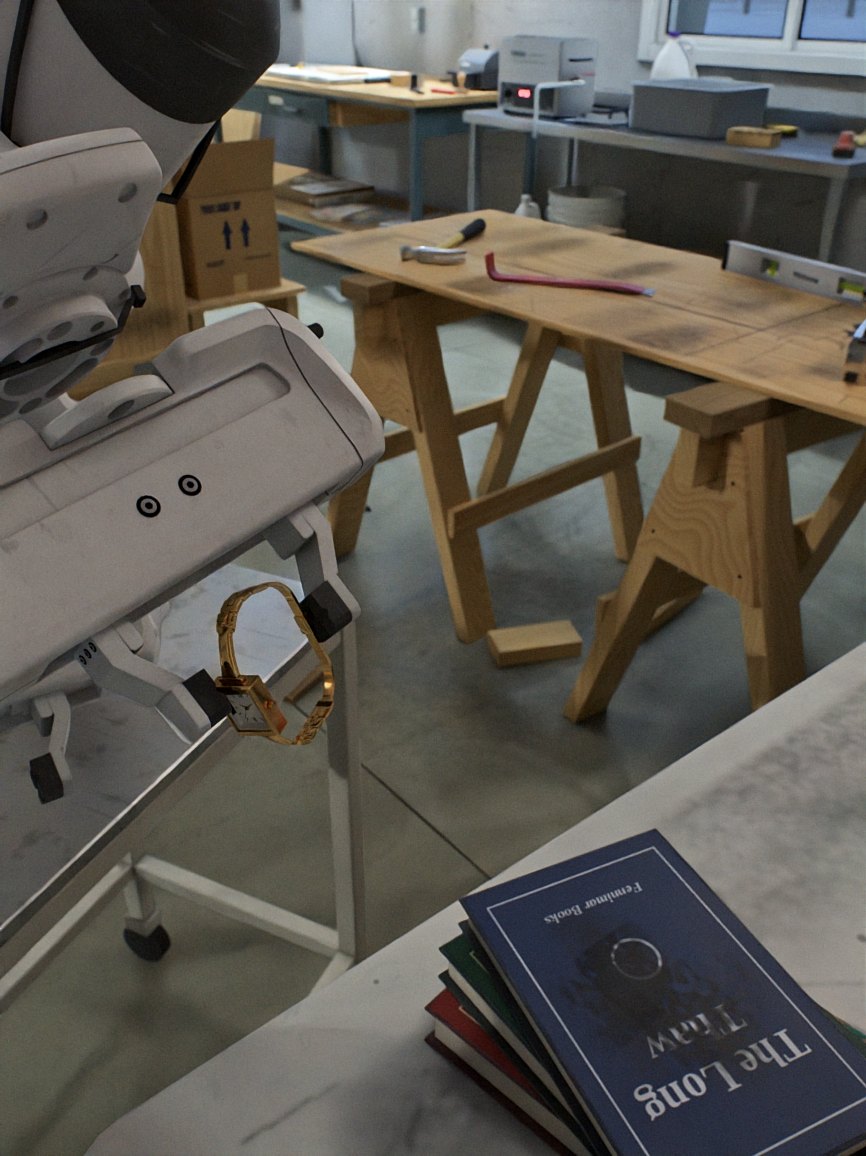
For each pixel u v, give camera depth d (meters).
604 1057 0.512
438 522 2.223
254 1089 0.579
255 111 5.082
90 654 0.337
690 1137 0.477
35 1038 1.436
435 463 2.181
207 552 0.356
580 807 1.841
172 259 3.023
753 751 0.836
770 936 0.675
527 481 2.319
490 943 0.571
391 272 2.064
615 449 2.498
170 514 0.354
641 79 4.179
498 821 1.809
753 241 4.011
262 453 0.383
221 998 1.493
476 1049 0.569
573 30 4.366
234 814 1.819
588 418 3.483
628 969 0.556
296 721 2.048
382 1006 0.626
